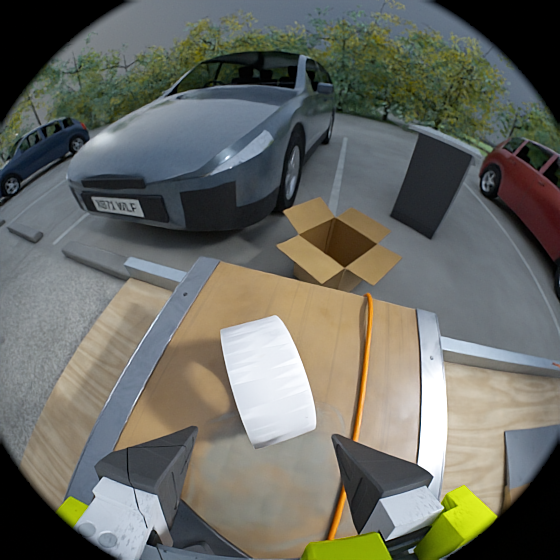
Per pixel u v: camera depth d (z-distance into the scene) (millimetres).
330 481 157
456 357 457
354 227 1141
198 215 994
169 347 245
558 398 326
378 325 277
